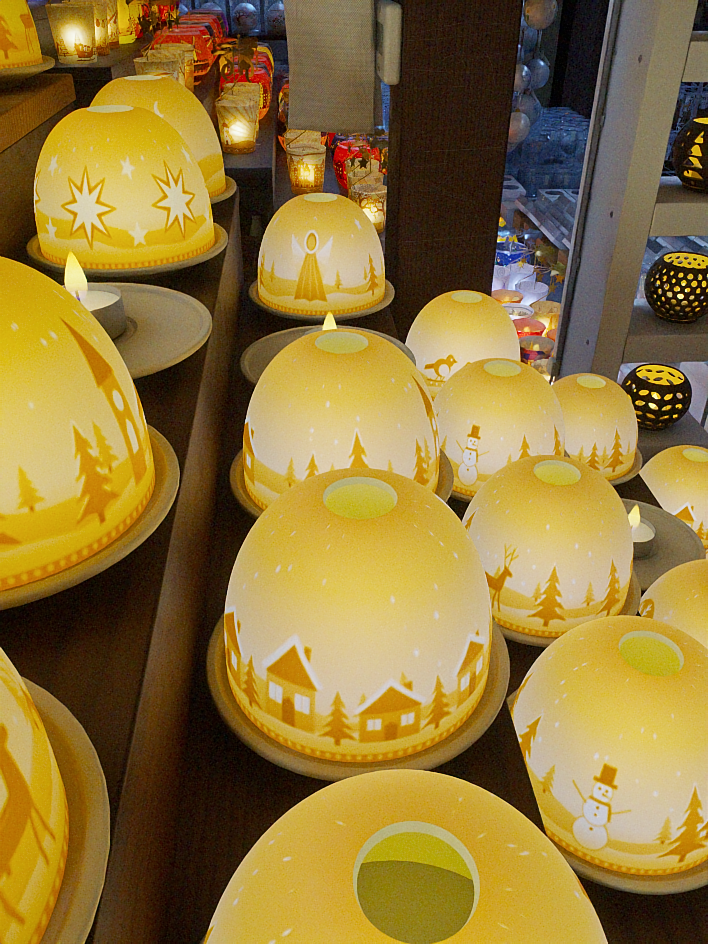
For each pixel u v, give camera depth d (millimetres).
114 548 227
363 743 260
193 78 1492
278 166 1653
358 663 246
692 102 2712
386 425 355
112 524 231
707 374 1239
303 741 264
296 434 355
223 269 475
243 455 395
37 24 1253
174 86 533
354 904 152
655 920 313
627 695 303
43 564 218
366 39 729
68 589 233
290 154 1421
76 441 214
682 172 873
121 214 417
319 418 351
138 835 196
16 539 210
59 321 216
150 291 402
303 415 353
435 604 251
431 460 381
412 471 369
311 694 252
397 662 248
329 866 159
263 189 1347
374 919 222
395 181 761
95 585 235
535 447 520
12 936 130
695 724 298
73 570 218
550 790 320
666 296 930
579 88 3360
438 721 265
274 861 168
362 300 596
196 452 331
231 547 379
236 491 392
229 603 276
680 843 306
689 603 472
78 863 151
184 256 445
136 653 212
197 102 546
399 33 679
